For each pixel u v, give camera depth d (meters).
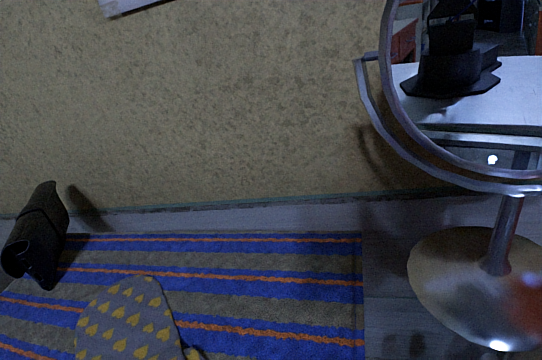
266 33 0.292
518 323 0.189
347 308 0.239
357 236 0.304
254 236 0.340
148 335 0.256
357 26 0.272
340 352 0.211
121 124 0.392
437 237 0.269
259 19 0.286
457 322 0.205
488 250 0.218
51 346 0.269
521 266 0.218
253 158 0.380
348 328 0.225
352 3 0.263
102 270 0.349
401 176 0.352
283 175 0.386
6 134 0.448
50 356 0.260
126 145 0.410
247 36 0.297
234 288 0.282
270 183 0.398
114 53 0.336
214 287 0.289
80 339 0.268
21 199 0.537
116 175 0.448
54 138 0.431
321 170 0.370
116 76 0.352
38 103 0.400
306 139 0.349
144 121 0.381
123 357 0.243
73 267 0.367
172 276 0.315
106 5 0.301
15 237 0.304
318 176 0.376
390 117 0.314
